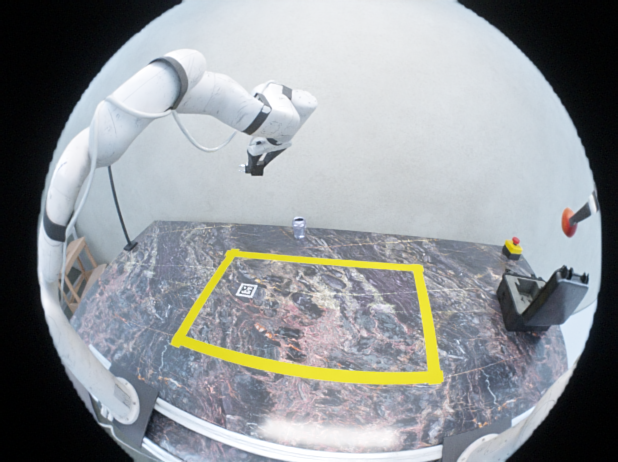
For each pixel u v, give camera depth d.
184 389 0.369
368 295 0.618
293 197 0.932
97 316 0.470
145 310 0.535
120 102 0.133
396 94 0.661
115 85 0.598
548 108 0.438
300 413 0.359
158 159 0.881
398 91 0.653
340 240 0.832
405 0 0.380
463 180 0.789
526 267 0.680
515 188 0.745
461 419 0.303
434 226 0.918
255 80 0.680
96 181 0.970
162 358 0.421
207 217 1.030
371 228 0.965
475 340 0.464
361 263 0.728
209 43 0.568
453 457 0.210
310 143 0.806
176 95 0.203
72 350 0.140
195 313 0.550
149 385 0.350
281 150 0.654
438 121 0.685
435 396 0.365
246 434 0.311
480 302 0.567
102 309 0.499
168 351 0.441
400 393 0.385
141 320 0.502
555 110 0.407
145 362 0.399
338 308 0.583
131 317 0.503
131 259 0.730
